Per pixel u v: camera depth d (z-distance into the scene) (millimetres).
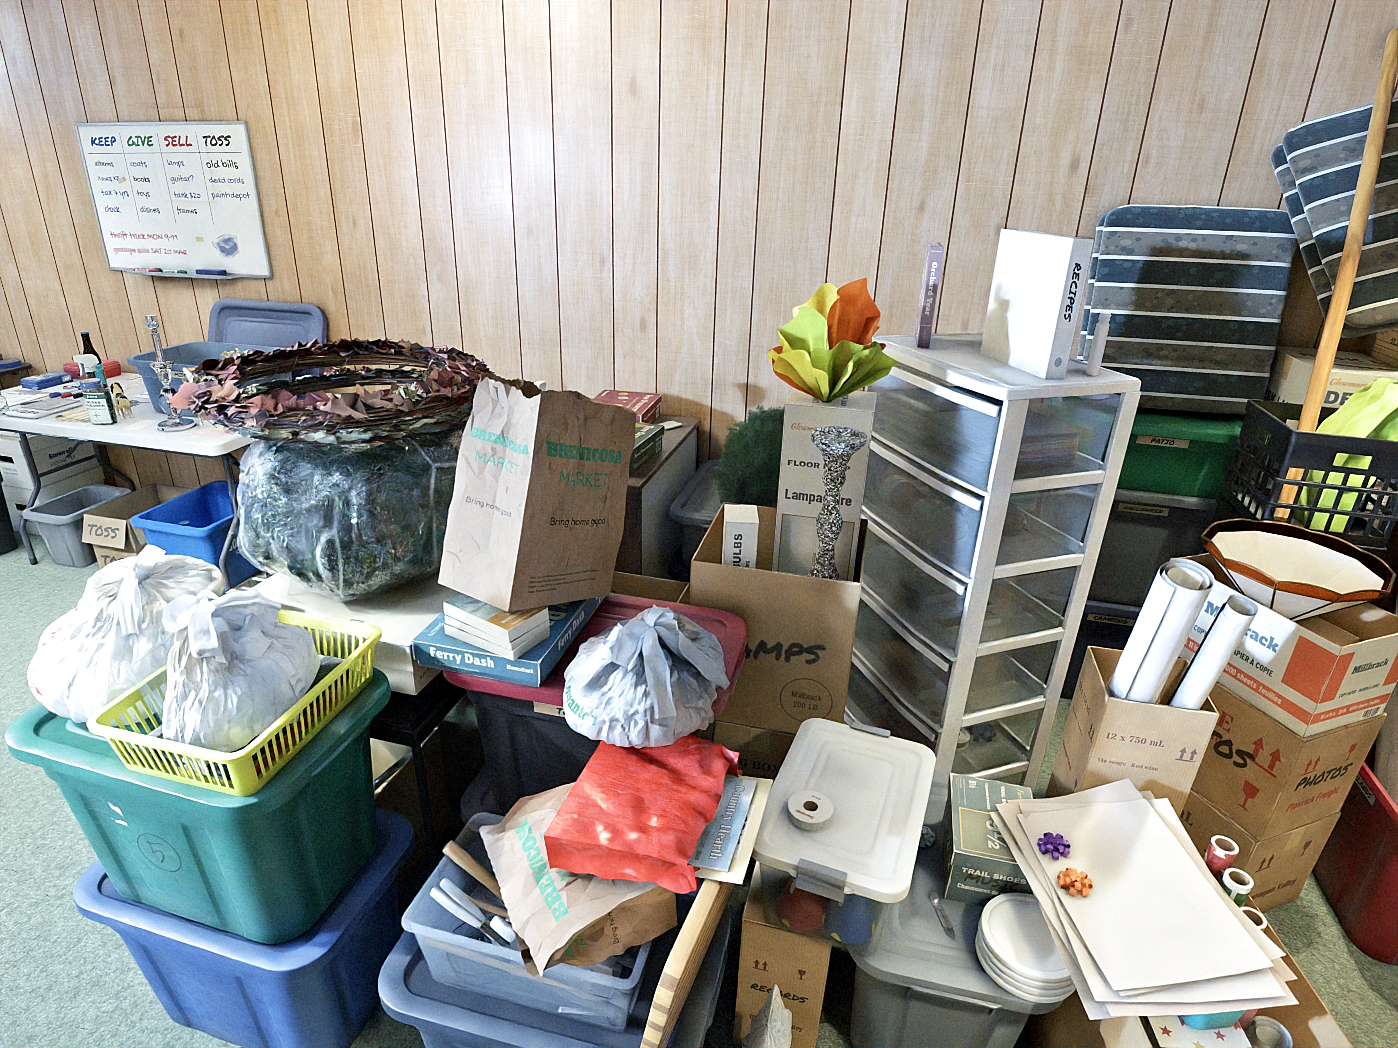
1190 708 1557
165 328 3659
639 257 2980
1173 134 2409
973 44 2448
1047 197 2566
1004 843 1535
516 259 3103
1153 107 2394
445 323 3289
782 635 1819
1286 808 1807
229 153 3214
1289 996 1194
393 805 1900
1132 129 2431
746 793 1353
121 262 3563
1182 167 2437
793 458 1837
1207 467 2404
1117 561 2591
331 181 3163
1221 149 2392
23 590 3306
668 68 2695
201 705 1202
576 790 1301
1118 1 2310
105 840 1406
